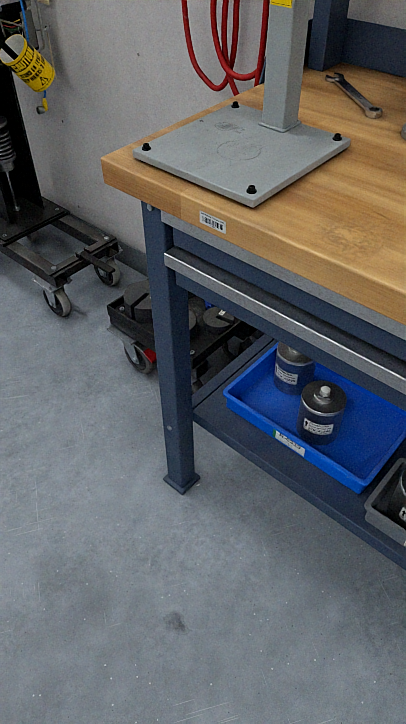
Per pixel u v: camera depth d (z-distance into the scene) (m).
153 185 0.762
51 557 1.279
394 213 0.688
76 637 1.156
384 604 1.192
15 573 1.254
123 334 1.597
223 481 1.414
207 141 0.806
